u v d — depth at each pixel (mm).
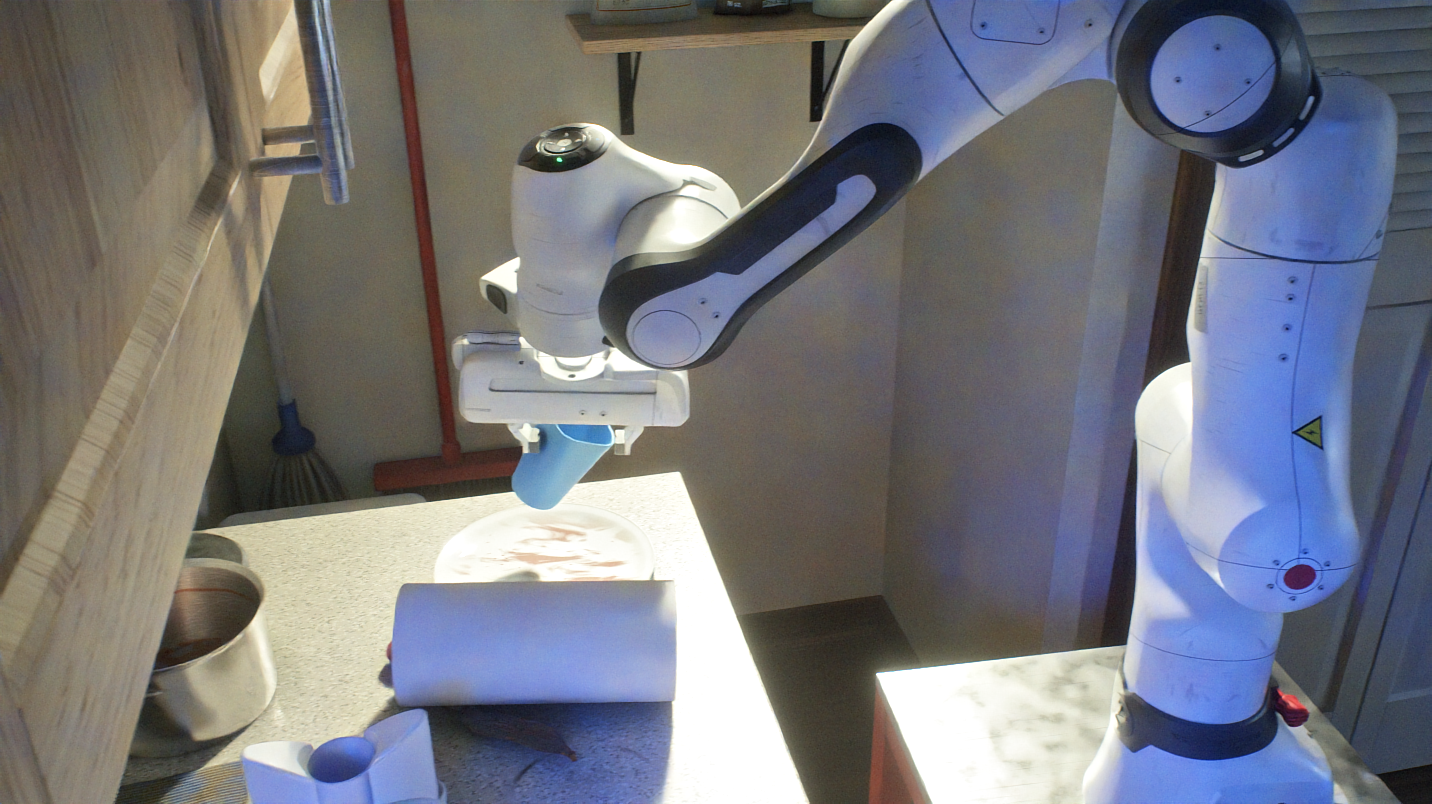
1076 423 1656
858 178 818
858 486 2424
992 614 1994
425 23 1873
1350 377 848
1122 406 1659
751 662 1083
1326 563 813
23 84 290
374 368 2100
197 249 467
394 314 2065
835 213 830
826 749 2273
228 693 991
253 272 577
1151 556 981
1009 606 1924
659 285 855
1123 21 782
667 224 897
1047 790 1099
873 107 812
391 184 1969
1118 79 761
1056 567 1761
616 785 954
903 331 2258
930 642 2297
